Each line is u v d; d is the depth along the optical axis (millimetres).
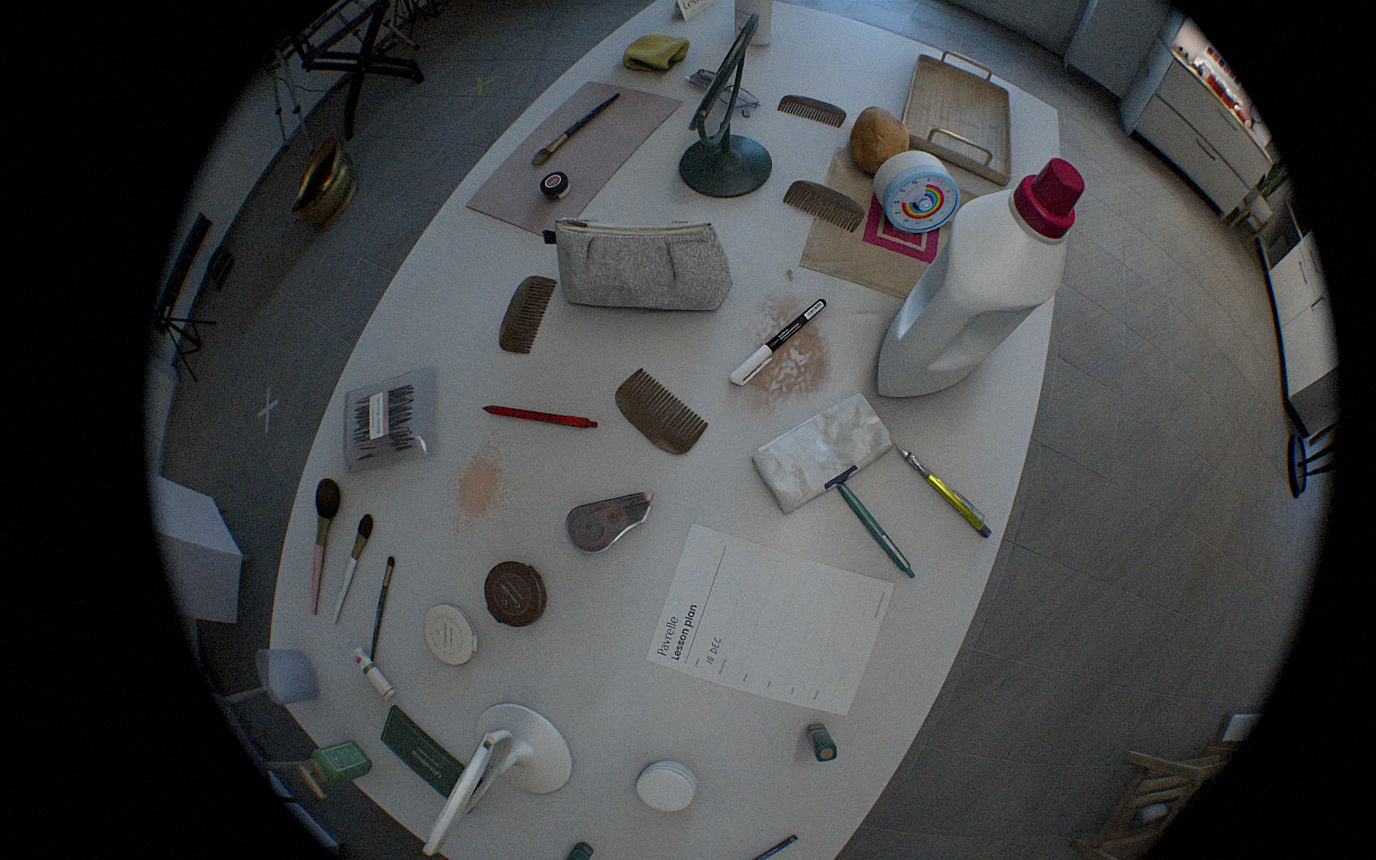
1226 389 1388
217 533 980
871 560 505
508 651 471
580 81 698
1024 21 1883
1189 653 1099
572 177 628
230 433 1291
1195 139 1384
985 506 519
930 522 515
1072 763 1033
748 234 603
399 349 564
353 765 358
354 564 480
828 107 669
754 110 668
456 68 1830
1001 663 1154
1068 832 931
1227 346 1448
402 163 1627
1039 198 314
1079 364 1390
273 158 1738
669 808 399
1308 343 1085
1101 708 1084
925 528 513
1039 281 352
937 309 392
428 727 435
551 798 421
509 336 562
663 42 680
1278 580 1122
